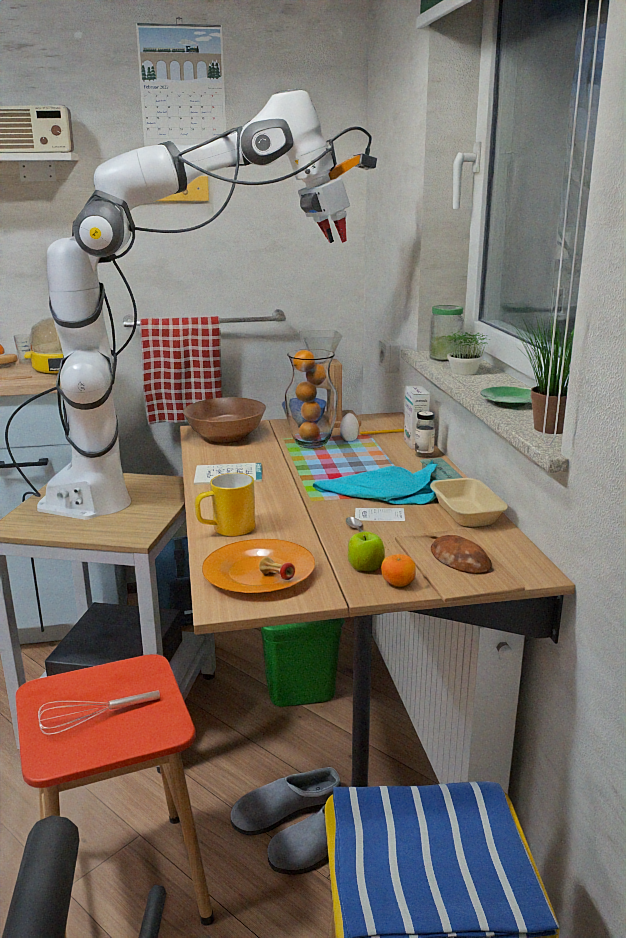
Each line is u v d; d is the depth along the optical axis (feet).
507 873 3.616
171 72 7.294
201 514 5.088
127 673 5.142
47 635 8.069
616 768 3.891
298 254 8.096
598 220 3.727
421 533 4.778
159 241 7.808
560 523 4.315
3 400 6.972
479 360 5.848
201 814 5.913
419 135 6.226
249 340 8.313
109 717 4.725
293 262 8.115
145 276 7.900
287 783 5.864
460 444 5.783
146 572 5.661
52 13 6.975
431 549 4.483
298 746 6.616
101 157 7.452
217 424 6.169
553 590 4.162
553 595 4.174
